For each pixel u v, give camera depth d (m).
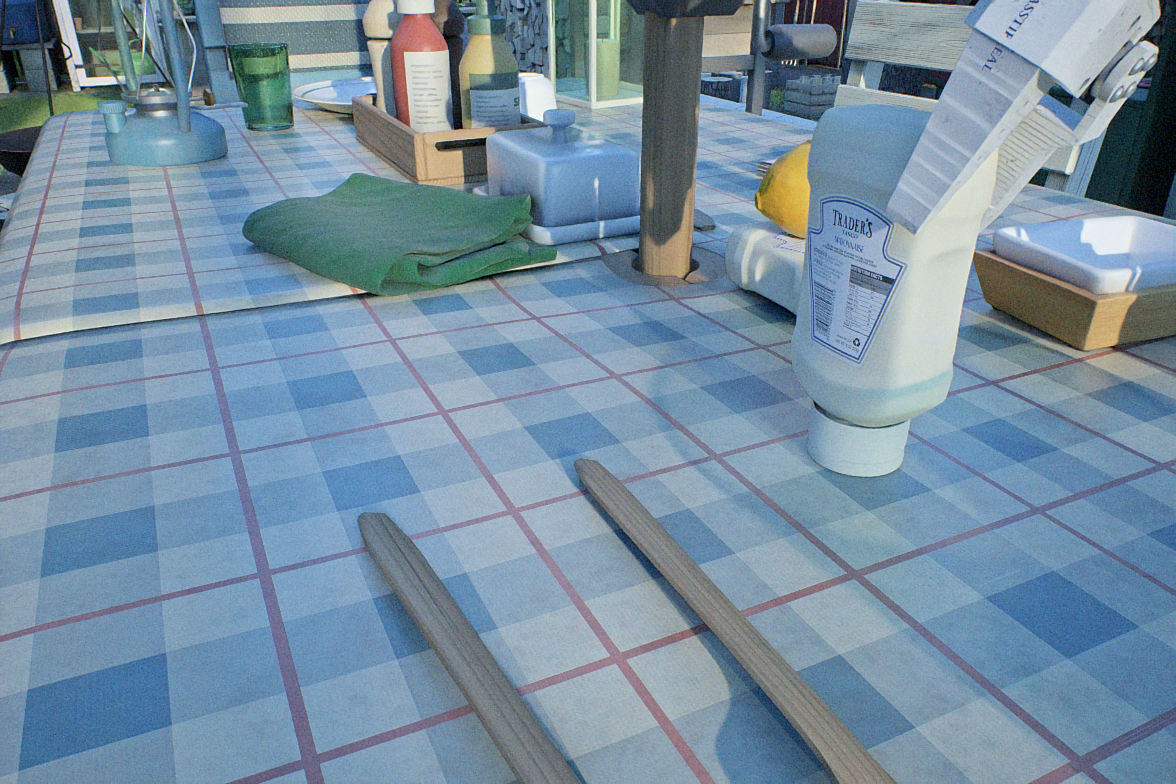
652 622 0.296
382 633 0.291
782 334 0.518
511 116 0.870
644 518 0.336
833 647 0.285
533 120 0.883
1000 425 0.418
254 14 1.578
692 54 0.560
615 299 0.571
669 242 0.611
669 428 0.417
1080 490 0.368
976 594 0.309
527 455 0.395
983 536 0.339
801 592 0.310
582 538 0.339
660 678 0.274
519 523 0.348
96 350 0.492
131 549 0.329
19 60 7.133
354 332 0.523
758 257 0.548
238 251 0.663
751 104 3.281
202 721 0.256
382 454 0.395
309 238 0.617
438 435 0.411
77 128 1.114
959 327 0.526
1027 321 0.522
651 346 0.503
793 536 0.340
